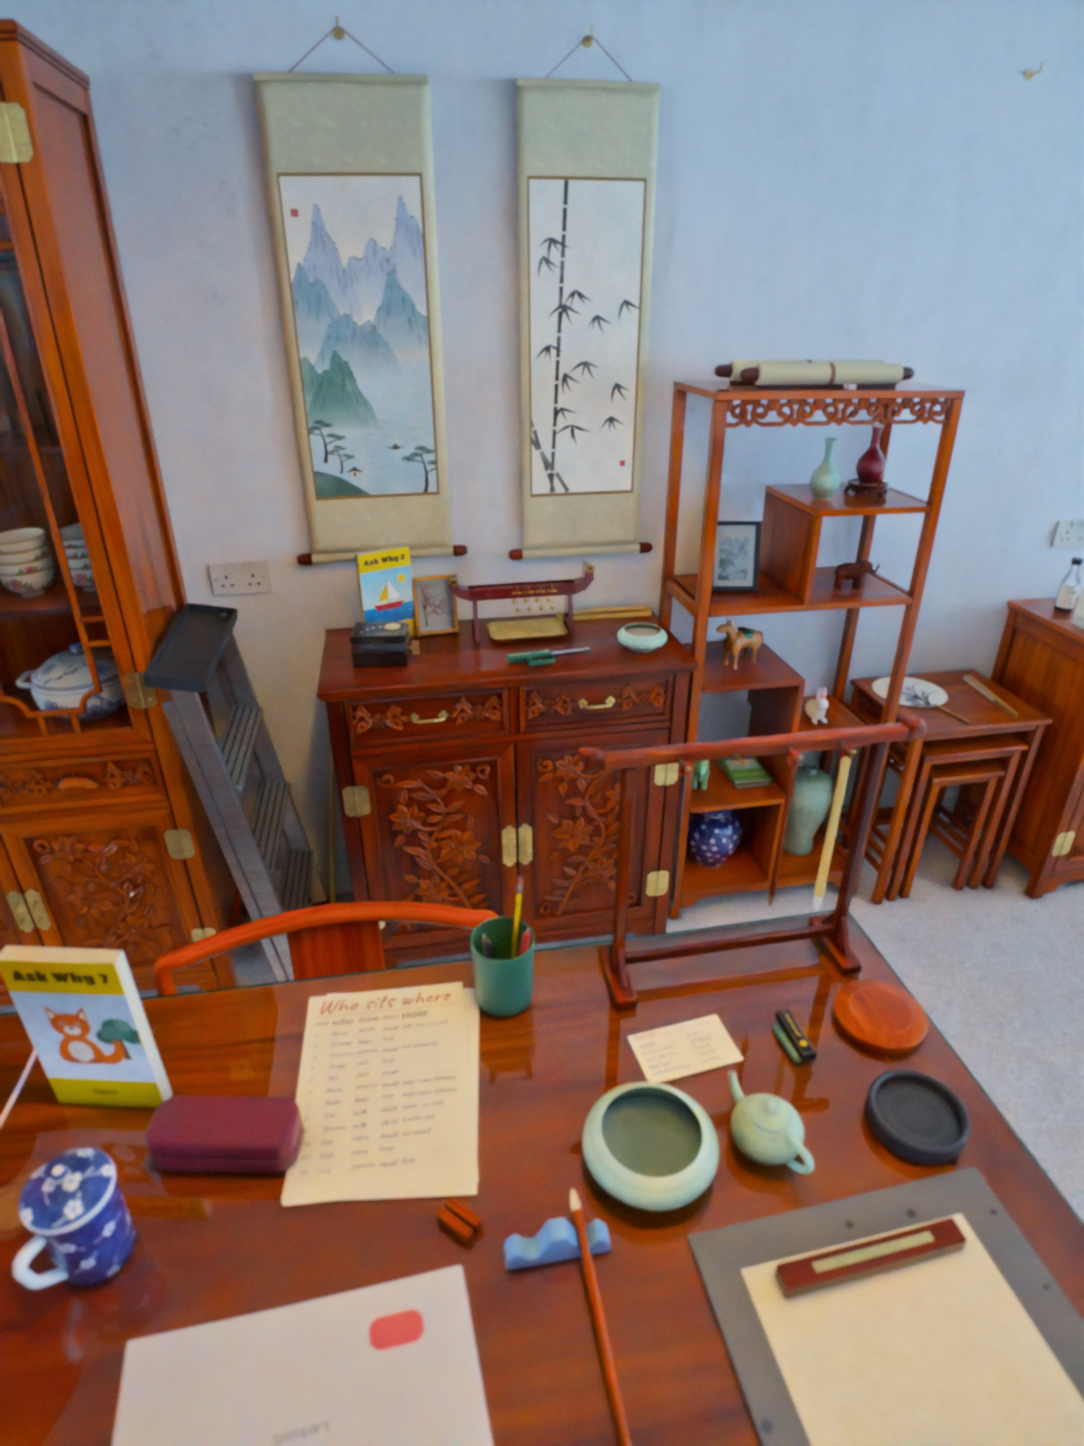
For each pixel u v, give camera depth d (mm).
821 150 1840
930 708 2327
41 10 1486
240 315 1797
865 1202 836
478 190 1765
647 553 2230
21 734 1845
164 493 1909
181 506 1962
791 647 2449
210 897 2026
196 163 1650
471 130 1709
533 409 1982
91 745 1784
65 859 1914
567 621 2090
